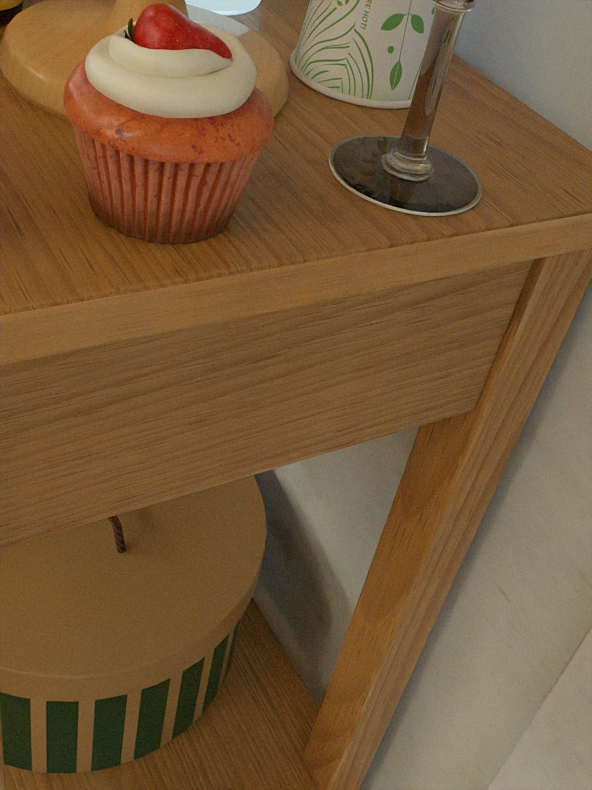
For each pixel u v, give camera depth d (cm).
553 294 49.0
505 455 58.2
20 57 40.8
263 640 95.1
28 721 75.4
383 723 79.0
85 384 36.8
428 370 48.7
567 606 60.1
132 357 37.2
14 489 38.6
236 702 89.4
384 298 42.9
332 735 80.0
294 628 97.4
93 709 74.9
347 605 86.1
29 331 30.7
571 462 57.0
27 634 72.1
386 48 45.6
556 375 56.5
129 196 32.8
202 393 40.7
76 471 39.8
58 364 35.4
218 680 87.4
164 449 41.9
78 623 73.7
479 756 72.5
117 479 41.6
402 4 44.5
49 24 43.0
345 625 87.3
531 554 62.1
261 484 96.9
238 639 94.7
